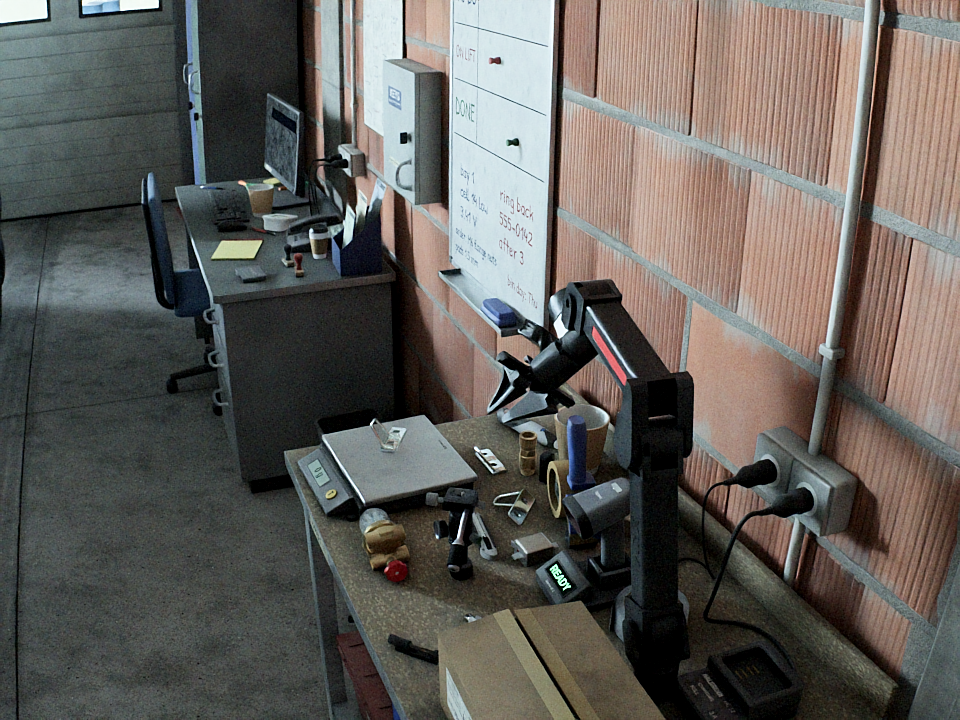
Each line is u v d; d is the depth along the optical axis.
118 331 4.429
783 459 1.339
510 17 2.103
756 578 1.445
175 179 6.481
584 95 1.874
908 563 1.188
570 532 1.550
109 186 6.293
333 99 3.697
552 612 1.219
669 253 1.661
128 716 2.169
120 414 3.668
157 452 3.415
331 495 1.658
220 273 3.079
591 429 1.746
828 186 1.266
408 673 1.284
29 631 2.420
